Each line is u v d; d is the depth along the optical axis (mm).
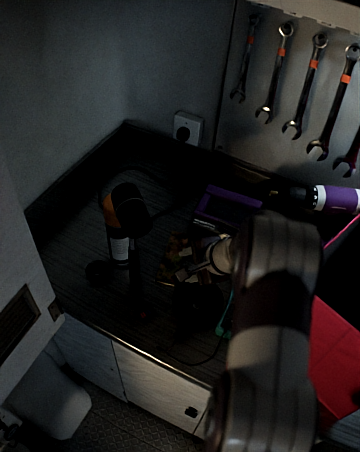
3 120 731
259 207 1037
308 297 342
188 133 1061
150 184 1151
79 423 1448
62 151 981
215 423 286
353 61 701
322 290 925
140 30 947
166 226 1043
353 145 830
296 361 308
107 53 967
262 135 989
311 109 884
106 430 1443
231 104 985
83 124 1018
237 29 827
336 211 858
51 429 1383
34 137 851
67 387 1467
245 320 334
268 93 851
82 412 1479
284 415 276
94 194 1104
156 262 960
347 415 697
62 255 948
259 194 1139
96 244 982
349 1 566
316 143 874
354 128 844
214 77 954
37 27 691
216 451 281
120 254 910
